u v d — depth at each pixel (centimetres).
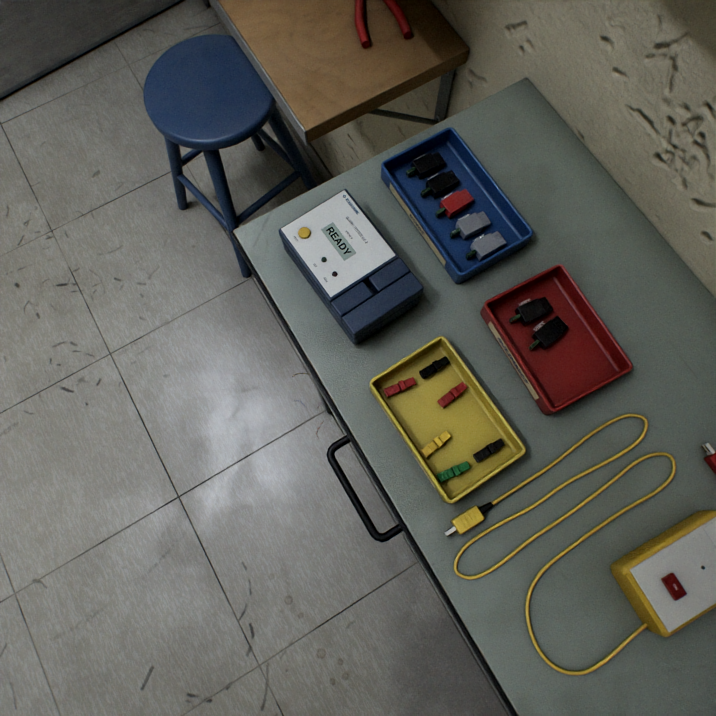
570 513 43.9
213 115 106.0
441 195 52.5
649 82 44.2
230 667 118.4
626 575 40.3
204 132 104.6
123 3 161.6
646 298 49.5
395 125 92.9
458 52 62.8
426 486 44.9
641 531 43.7
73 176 154.8
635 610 41.8
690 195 46.2
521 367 45.8
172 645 119.8
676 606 39.5
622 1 42.6
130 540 126.2
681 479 44.8
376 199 52.8
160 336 140.6
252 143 157.3
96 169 155.4
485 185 52.1
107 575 124.1
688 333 48.4
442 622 120.4
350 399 47.1
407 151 51.9
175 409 135.0
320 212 48.1
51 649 119.8
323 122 60.4
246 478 129.9
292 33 63.9
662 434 45.9
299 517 127.2
